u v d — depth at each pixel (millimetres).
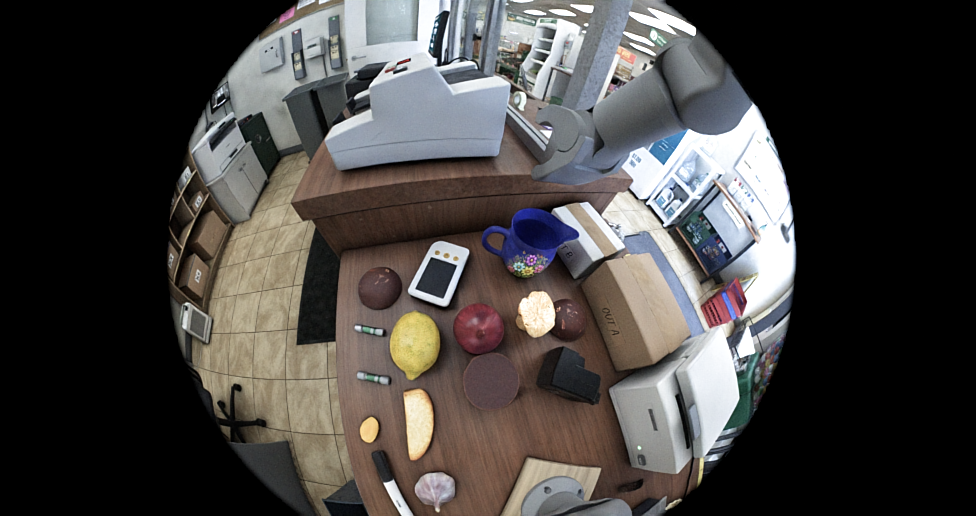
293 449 560
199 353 545
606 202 508
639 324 277
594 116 169
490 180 357
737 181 1130
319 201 283
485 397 259
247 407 574
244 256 1095
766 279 911
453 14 790
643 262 354
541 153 384
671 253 1741
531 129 458
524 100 577
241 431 445
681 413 171
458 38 1504
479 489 202
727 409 137
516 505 181
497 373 280
